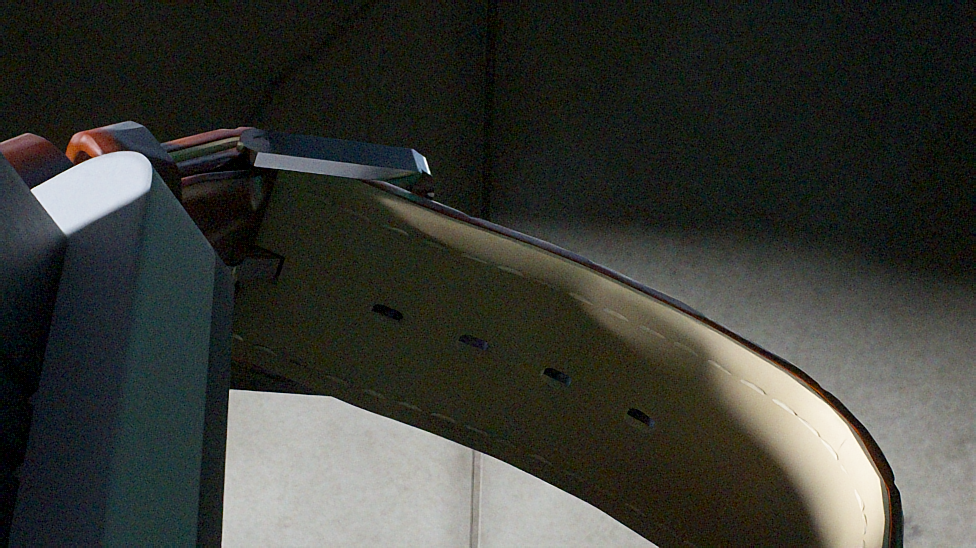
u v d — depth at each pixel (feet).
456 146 2.692
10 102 2.781
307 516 2.942
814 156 2.611
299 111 2.712
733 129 2.617
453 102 2.670
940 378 2.693
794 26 2.553
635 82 2.617
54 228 0.225
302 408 2.877
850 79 2.565
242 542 2.978
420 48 2.650
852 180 2.614
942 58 2.533
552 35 2.613
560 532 2.879
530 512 2.875
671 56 2.596
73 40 2.730
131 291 0.207
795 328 2.703
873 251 2.644
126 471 0.182
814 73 2.571
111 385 0.192
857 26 2.538
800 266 2.670
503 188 2.702
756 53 2.575
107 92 2.750
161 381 0.202
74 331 0.206
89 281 0.215
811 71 2.571
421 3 2.628
